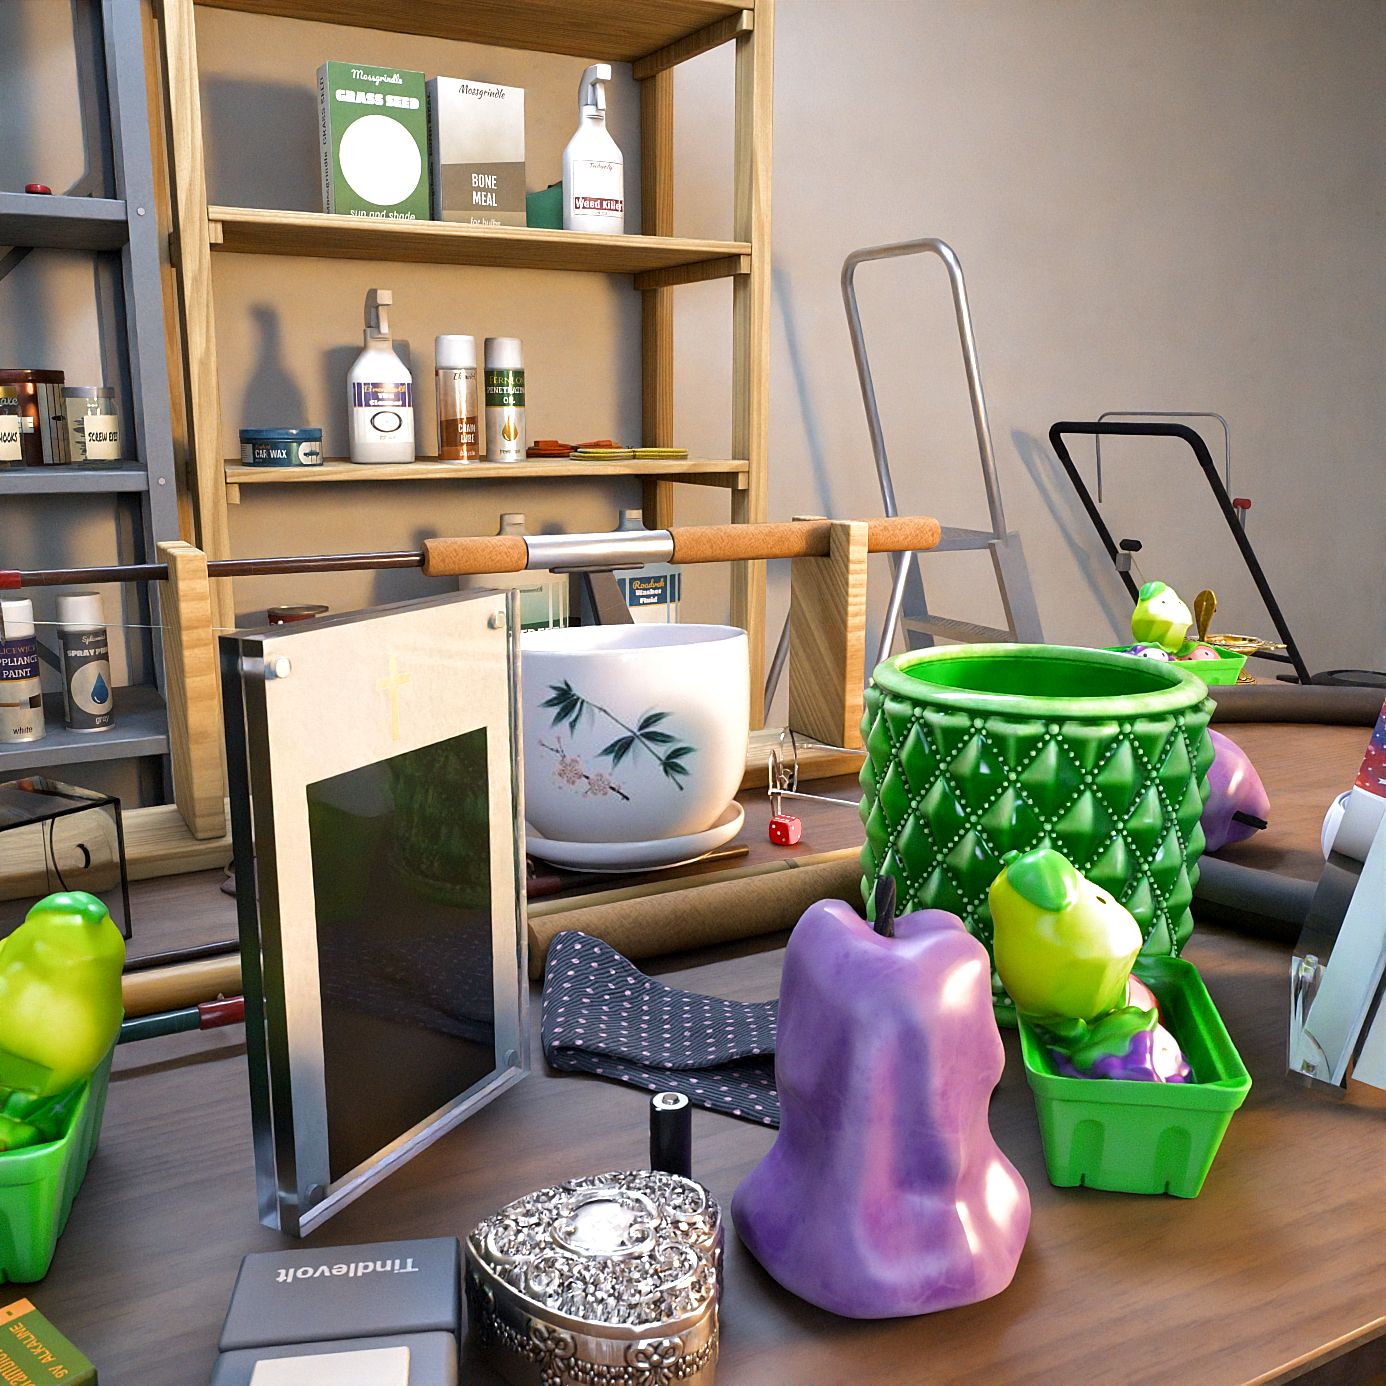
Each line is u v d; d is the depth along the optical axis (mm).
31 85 2120
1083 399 3266
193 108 1847
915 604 2841
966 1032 412
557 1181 492
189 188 1863
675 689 759
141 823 855
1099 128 3137
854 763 1034
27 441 2025
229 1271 440
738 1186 459
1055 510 3289
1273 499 3650
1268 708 1195
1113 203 3198
